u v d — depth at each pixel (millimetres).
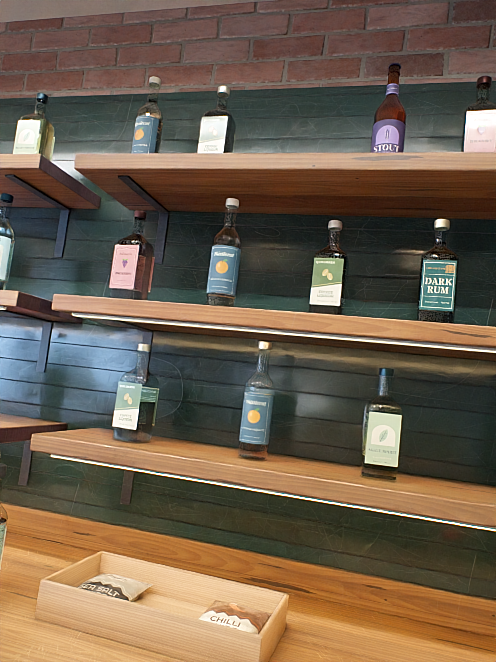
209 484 1442
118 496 1503
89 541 1494
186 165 1247
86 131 1691
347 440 1367
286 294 1458
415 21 1477
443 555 1277
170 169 1260
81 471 1541
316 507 1365
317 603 1300
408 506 1030
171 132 1613
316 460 1363
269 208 1454
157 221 1586
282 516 1383
